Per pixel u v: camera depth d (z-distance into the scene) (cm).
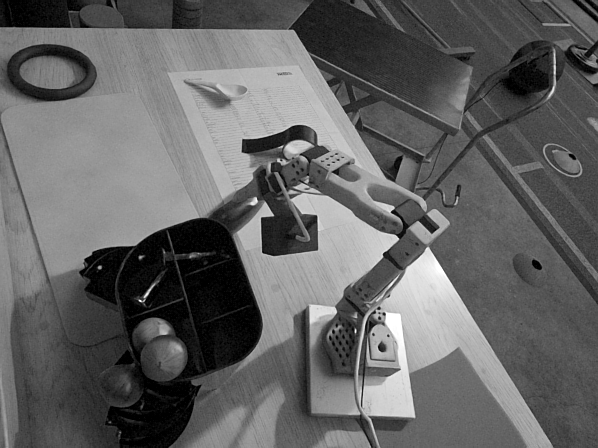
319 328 60.4
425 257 75.9
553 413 169.0
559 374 180.2
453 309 71.3
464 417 61.1
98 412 48.8
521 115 138.5
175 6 200.2
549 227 231.0
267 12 271.0
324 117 89.3
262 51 95.9
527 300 198.3
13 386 43.1
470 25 344.2
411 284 71.7
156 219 64.3
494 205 229.5
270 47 97.6
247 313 47.9
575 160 266.9
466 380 64.4
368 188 47.2
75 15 175.4
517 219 228.5
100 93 75.4
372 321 55.8
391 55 162.2
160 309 45.9
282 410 54.6
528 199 239.4
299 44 101.7
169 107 78.3
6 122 66.3
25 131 66.3
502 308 191.3
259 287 63.3
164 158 71.1
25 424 44.5
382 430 56.7
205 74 86.1
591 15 439.2
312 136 75.8
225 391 54.0
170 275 50.5
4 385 39.9
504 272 204.0
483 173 242.3
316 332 59.9
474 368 66.1
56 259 56.8
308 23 157.9
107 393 39.7
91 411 48.7
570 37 390.8
